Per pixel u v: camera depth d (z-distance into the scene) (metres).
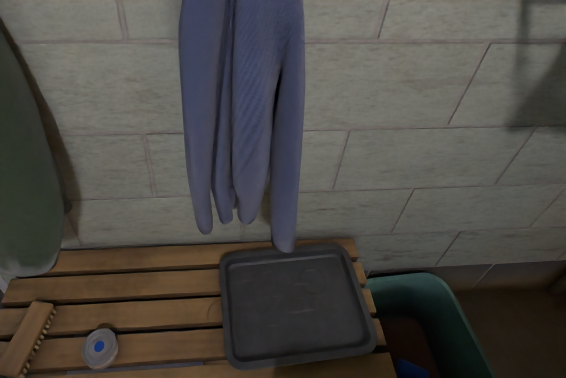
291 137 0.610
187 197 0.956
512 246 1.246
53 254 0.737
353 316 0.948
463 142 0.895
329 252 1.069
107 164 0.857
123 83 0.717
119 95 0.735
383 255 1.224
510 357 1.300
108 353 0.841
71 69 0.689
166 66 0.700
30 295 0.961
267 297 0.975
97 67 0.691
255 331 0.913
